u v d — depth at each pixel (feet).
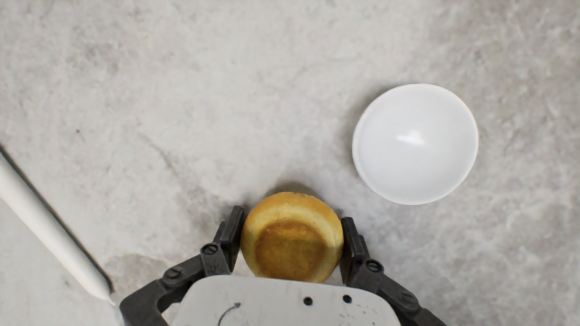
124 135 0.666
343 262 0.548
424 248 0.640
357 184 0.633
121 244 0.709
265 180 0.651
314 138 0.626
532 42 0.560
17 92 0.674
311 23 0.592
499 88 0.577
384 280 0.462
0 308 0.771
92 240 0.714
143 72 0.640
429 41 0.576
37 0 0.638
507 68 0.571
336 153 0.627
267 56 0.610
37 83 0.667
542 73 0.566
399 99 0.521
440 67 0.582
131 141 0.666
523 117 0.581
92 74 0.651
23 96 0.675
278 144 0.636
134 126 0.660
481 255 0.630
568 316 0.633
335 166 0.631
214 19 0.609
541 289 0.629
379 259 0.653
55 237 0.673
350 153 0.624
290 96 0.618
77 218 0.709
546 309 0.635
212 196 0.668
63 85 0.661
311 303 0.354
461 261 0.637
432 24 0.571
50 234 0.670
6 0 0.644
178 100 0.642
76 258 0.683
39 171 0.700
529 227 0.612
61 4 0.634
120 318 0.741
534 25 0.555
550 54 0.560
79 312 0.750
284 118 0.626
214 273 0.424
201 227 0.682
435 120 0.542
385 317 0.351
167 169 0.668
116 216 0.698
